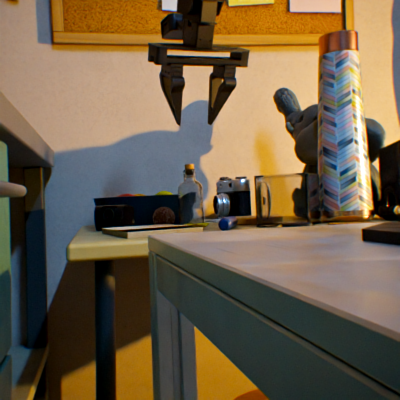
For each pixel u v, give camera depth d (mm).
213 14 740
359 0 1239
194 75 1170
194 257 357
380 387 155
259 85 1194
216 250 370
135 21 1142
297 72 1209
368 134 982
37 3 1121
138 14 1143
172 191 1153
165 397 525
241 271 264
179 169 1157
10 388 575
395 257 298
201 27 738
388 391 151
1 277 532
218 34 1171
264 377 242
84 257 613
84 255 613
